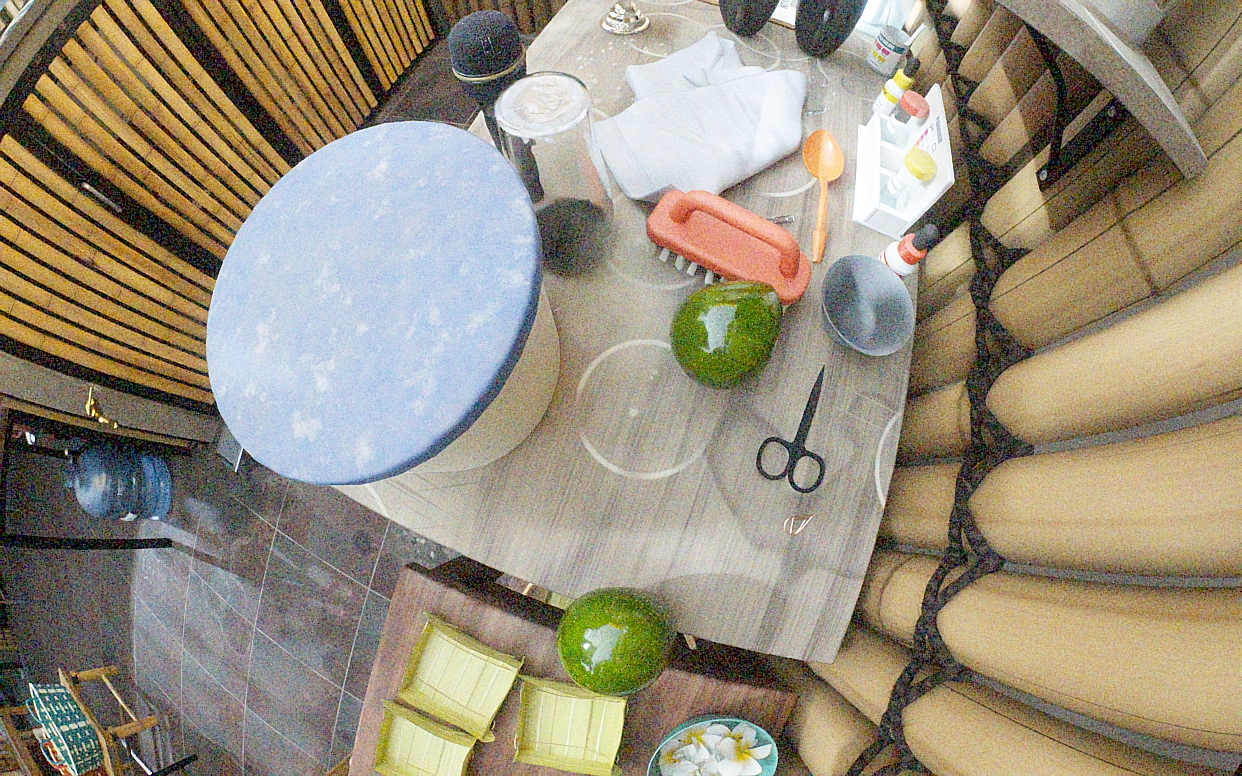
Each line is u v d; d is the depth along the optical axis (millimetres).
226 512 1118
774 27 470
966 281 337
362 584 1075
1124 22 59
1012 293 244
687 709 322
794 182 397
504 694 322
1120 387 134
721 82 414
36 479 1094
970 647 178
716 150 373
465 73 242
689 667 346
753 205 390
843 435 334
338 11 1033
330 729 935
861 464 328
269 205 199
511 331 176
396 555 1099
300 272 187
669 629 249
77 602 933
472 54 225
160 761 745
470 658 335
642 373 350
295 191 200
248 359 175
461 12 1475
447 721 301
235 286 186
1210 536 50
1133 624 76
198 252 948
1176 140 64
